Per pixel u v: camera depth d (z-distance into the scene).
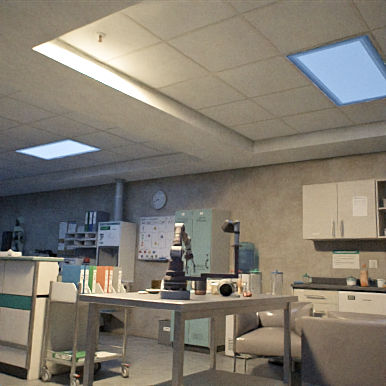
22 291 4.133
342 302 4.425
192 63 3.381
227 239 5.958
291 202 5.571
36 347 4.018
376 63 3.275
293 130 4.885
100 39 2.997
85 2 2.385
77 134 5.310
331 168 5.340
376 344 2.775
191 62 3.365
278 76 3.554
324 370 2.912
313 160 5.488
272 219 5.686
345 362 2.852
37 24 2.619
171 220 6.624
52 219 8.302
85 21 2.570
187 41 3.057
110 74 3.475
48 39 2.789
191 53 3.225
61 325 4.251
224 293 2.887
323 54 3.167
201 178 6.443
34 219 8.627
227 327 5.401
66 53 3.138
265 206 5.773
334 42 2.992
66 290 3.934
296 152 5.202
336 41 2.978
